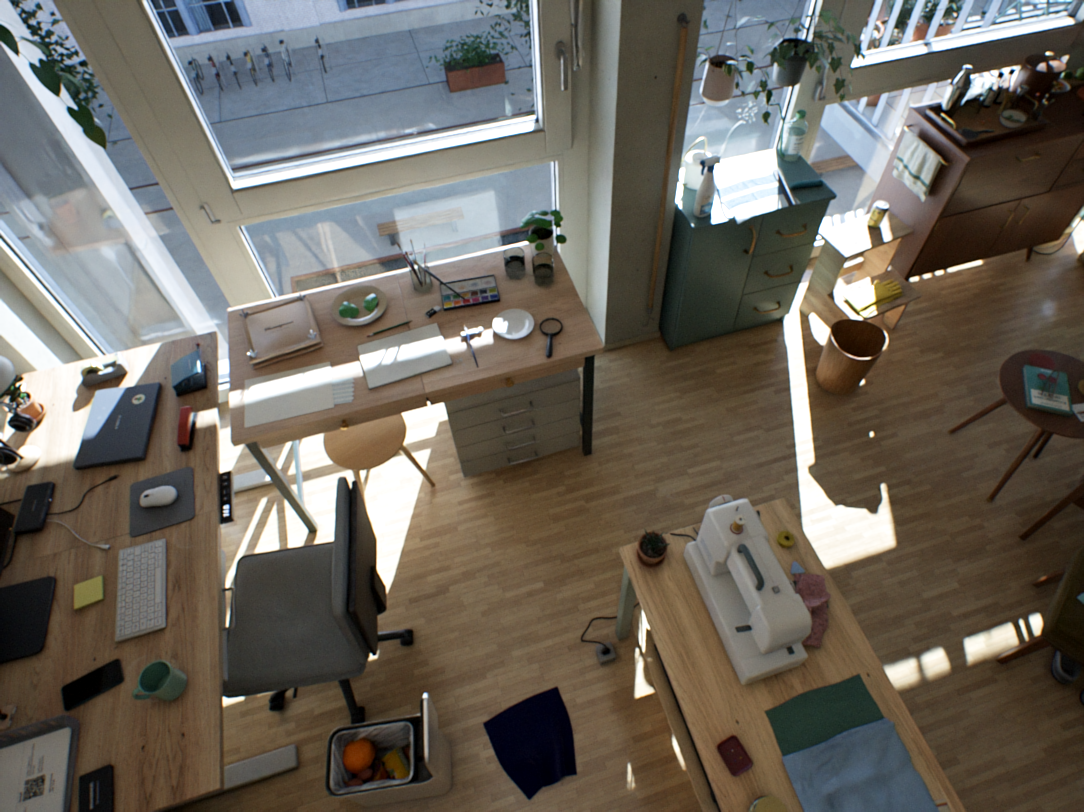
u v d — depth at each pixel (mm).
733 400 3197
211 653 1825
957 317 3476
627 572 2038
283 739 2372
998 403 2766
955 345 3365
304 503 2760
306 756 2338
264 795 2271
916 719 2361
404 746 2288
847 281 3650
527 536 2808
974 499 2860
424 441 3101
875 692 1726
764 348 3383
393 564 2749
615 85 2305
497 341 2440
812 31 2540
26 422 2131
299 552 2296
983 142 2887
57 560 1996
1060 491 2873
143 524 2055
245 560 2286
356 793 1960
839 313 3256
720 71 2461
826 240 3117
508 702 2426
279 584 2231
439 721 2394
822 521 2817
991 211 3190
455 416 2547
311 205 2596
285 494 2568
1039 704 2381
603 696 2431
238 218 2548
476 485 2957
